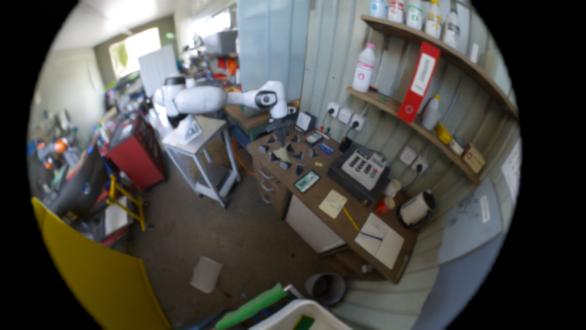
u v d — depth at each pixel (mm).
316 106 1087
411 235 484
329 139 1086
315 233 893
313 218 818
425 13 175
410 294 191
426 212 408
